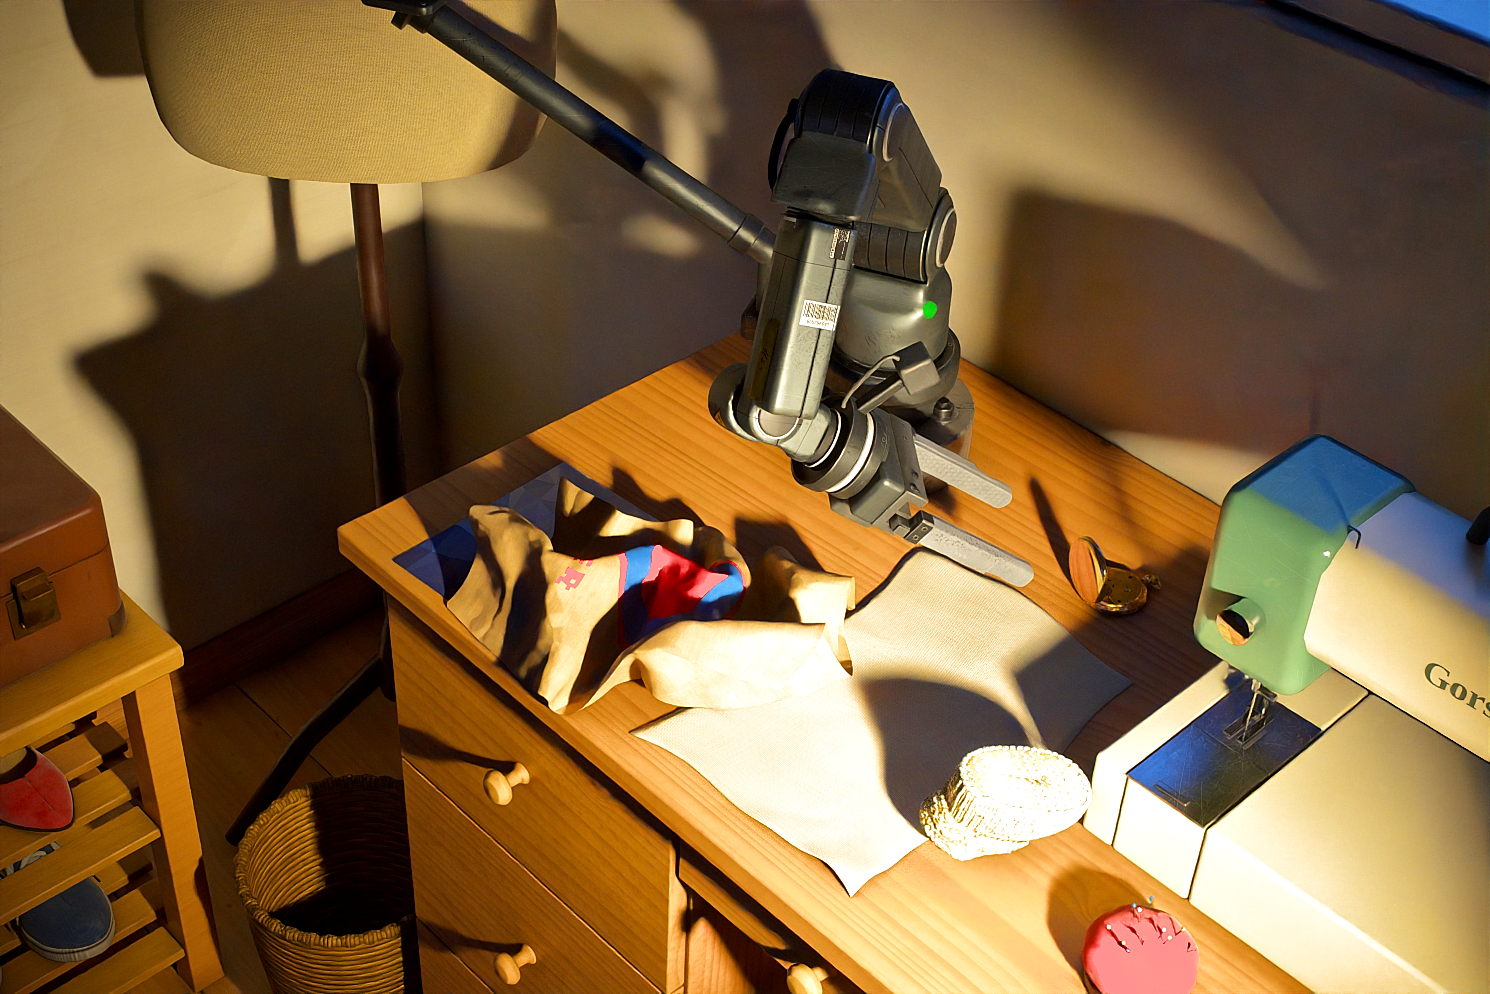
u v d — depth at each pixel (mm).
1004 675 1439
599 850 1494
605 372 2195
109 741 2045
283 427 2350
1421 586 1114
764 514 1574
